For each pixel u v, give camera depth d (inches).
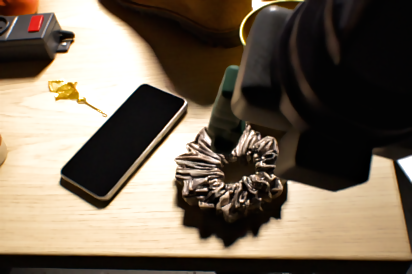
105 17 26.38
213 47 23.34
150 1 24.56
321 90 6.35
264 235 16.63
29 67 24.63
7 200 19.38
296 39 6.50
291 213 17.00
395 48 5.40
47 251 17.59
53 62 24.58
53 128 21.56
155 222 17.64
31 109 22.59
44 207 18.87
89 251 17.31
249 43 7.81
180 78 22.33
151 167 19.29
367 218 16.43
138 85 22.48
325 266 16.05
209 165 17.89
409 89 5.80
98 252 17.24
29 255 17.68
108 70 23.50
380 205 16.66
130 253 17.02
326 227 16.45
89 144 20.12
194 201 17.41
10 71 24.67
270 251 16.22
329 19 5.84
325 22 5.98
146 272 56.34
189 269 17.32
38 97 23.05
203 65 22.65
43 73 24.15
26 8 26.40
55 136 21.23
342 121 6.42
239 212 16.82
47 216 18.57
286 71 7.04
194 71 22.48
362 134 6.72
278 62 7.03
